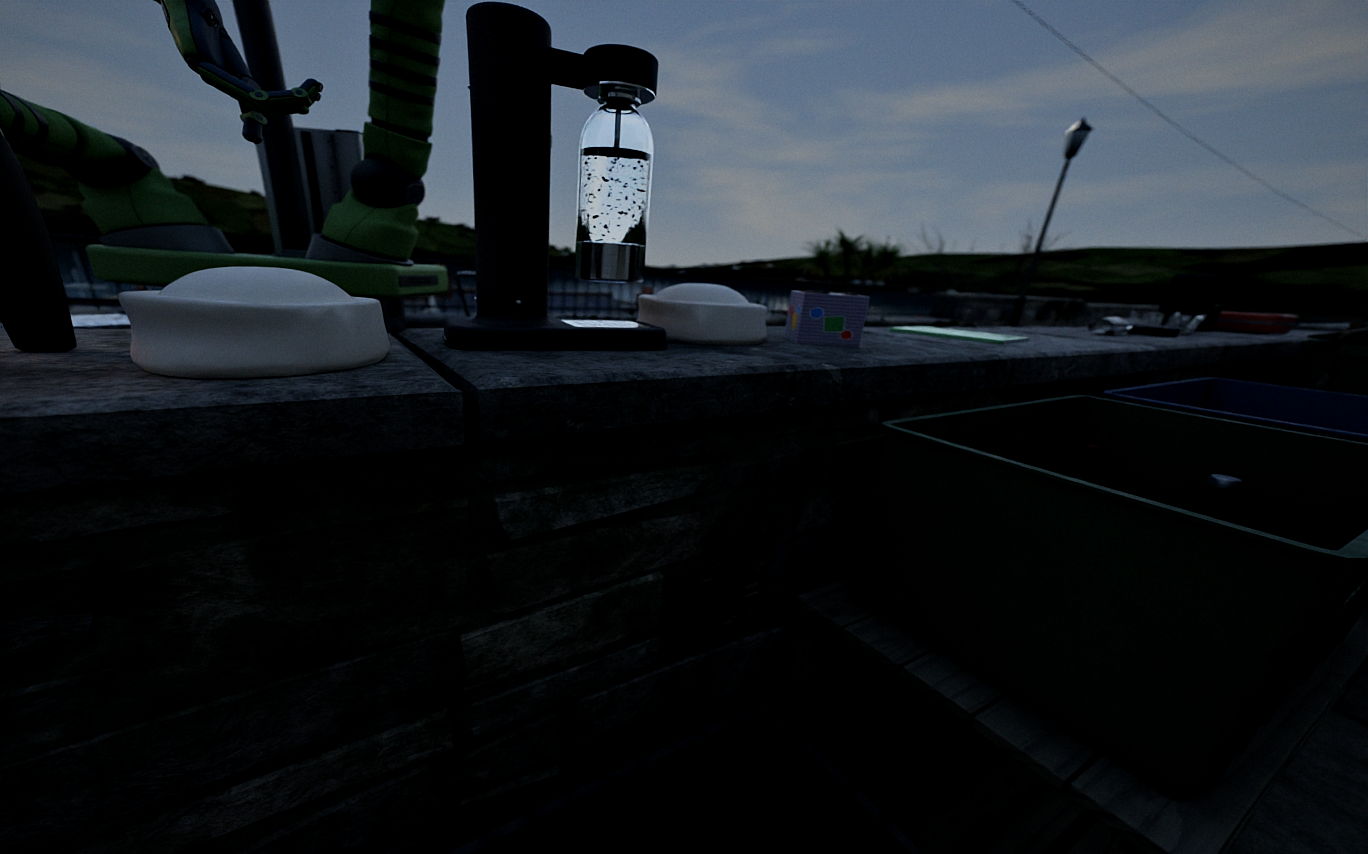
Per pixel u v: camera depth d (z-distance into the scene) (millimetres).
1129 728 547
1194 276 1865
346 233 1010
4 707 414
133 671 448
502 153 609
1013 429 908
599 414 558
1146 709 533
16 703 417
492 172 618
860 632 740
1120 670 544
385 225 1019
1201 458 890
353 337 499
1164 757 529
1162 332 1577
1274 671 491
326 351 477
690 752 733
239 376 443
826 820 714
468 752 658
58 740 441
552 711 706
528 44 581
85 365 453
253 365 442
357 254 1016
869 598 785
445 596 559
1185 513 478
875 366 756
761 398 666
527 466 554
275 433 416
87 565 400
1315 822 1022
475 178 634
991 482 617
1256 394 1292
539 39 588
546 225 669
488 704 642
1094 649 559
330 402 428
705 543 740
